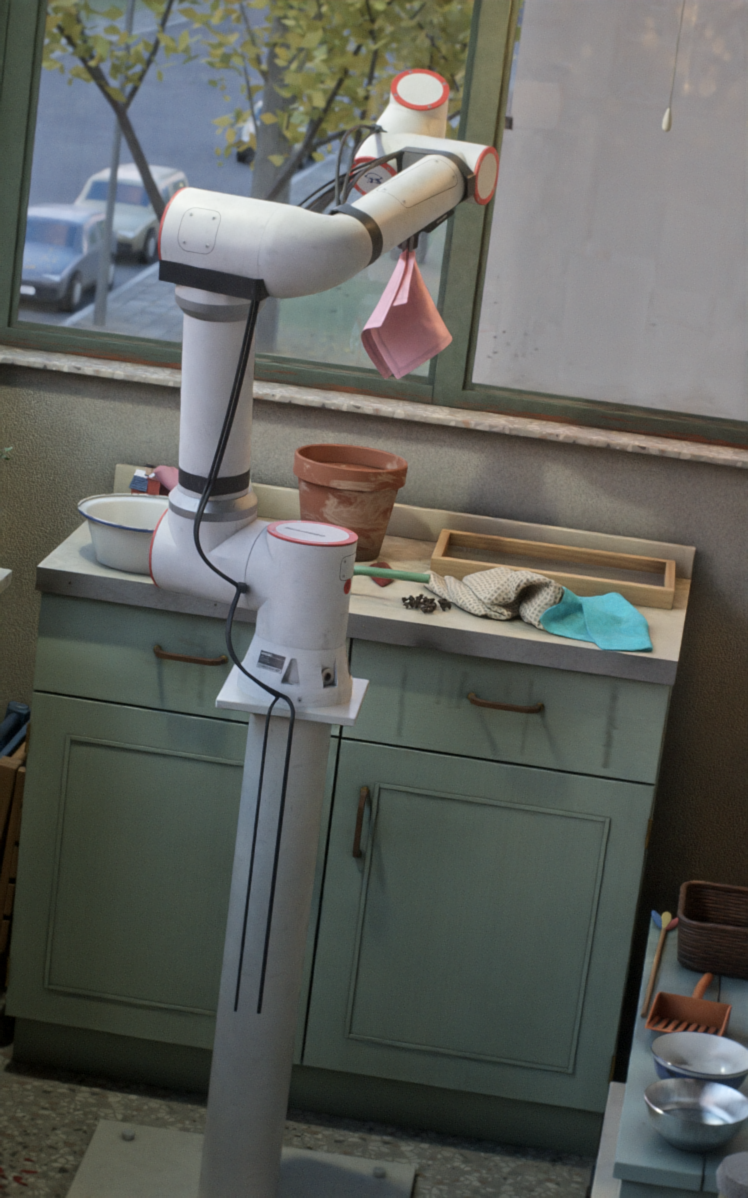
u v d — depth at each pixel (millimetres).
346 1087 4423
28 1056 4481
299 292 3669
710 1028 3740
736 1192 3081
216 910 4313
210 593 3846
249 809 3875
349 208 3718
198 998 4350
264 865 3877
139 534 4195
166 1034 4371
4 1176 4110
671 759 4682
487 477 4612
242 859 3895
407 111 4032
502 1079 4317
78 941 4354
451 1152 4359
